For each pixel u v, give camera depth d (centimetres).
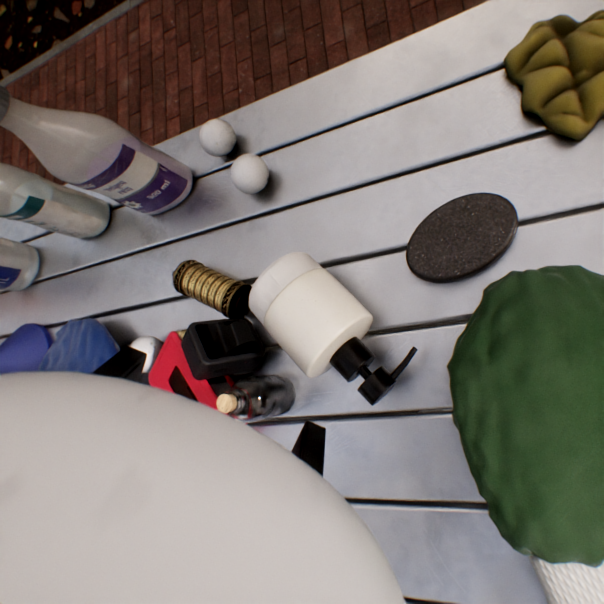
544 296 28.9
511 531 27.6
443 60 38.9
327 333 31.7
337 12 132.1
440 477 33.7
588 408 26.5
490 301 30.8
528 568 30.3
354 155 41.5
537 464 27.0
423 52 39.9
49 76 201.6
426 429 34.7
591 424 26.4
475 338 30.1
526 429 27.3
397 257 38.0
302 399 40.0
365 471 36.4
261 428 41.5
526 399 27.3
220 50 153.3
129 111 170.9
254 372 42.8
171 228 51.1
